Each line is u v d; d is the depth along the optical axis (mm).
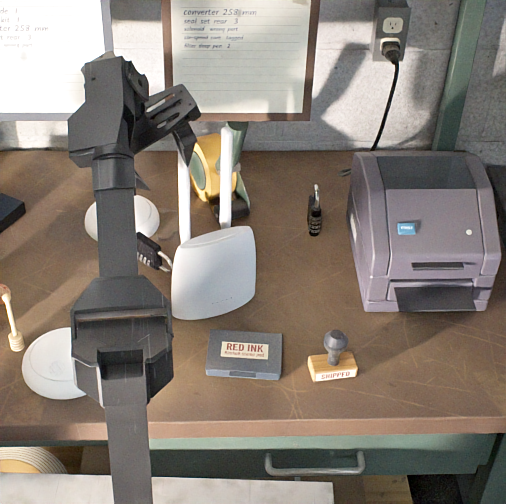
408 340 1393
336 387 1317
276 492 1250
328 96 1717
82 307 900
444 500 2222
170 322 904
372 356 1365
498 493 1460
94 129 958
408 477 2271
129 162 952
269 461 1328
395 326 1415
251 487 1255
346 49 1654
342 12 1603
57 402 1281
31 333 1382
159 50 1639
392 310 1428
